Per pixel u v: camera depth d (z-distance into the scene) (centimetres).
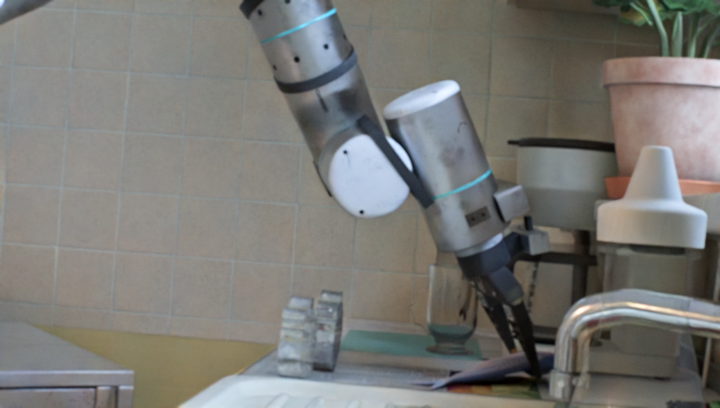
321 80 155.8
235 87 232.6
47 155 235.4
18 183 235.8
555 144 173.8
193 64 233.3
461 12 229.3
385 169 149.2
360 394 136.6
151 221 233.7
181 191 233.3
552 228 203.4
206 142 232.9
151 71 233.9
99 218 234.5
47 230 235.3
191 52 233.3
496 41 228.8
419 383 150.5
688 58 117.9
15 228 235.8
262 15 155.6
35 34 235.7
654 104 119.9
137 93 234.0
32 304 235.6
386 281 230.2
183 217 233.3
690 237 32.7
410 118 148.9
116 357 234.1
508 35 228.7
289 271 231.6
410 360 174.3
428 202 151.1
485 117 228.9
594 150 174.5
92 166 234.7
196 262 233.0
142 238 233.8
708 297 179.4
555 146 174.0
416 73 229.9
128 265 234.0
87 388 130.5
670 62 118.3
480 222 151.5
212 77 233.1
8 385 125.9
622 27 227.0
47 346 146.9
